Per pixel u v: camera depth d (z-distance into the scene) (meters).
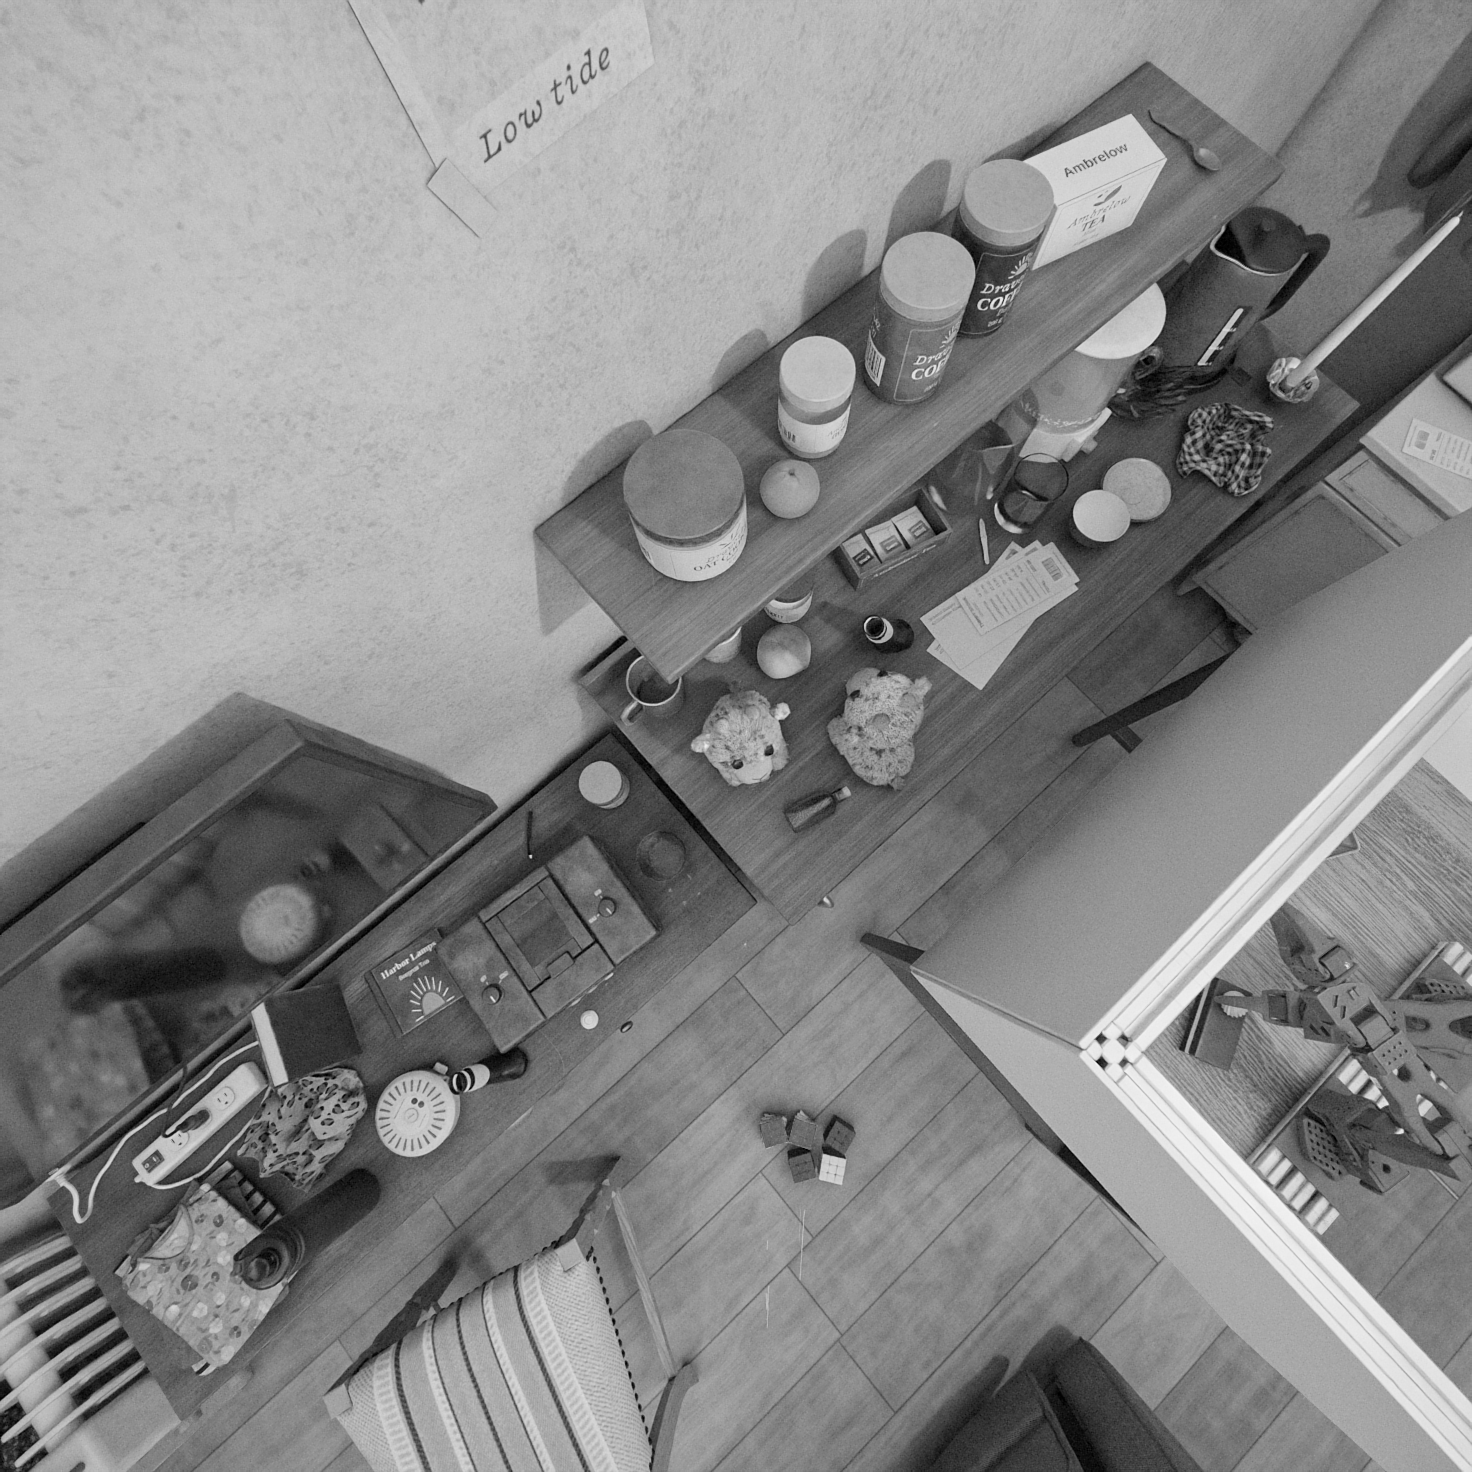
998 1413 1.534
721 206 0.606
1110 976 0.575
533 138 0.455
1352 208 1.545
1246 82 1.167
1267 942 1.133
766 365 0.805
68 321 0.367
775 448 0.783
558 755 1.345
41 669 0.502
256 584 0.572
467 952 1.194
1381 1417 0.568
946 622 1.173
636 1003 1.276
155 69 0.321
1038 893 0.924
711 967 1.882
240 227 0.387
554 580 0.872
